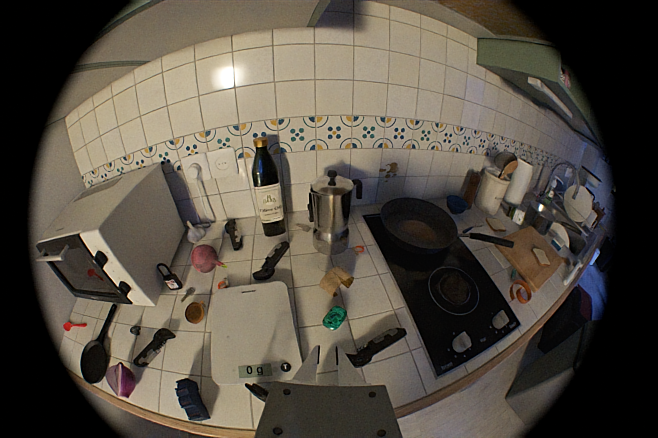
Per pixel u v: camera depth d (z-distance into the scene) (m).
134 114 0.366
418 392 0.257
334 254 0.527
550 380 0.353
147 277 0.354
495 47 0.308
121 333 0.296
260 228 0.619
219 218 0.642
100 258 0.234
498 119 0.554
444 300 0.401
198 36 0.263
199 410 0.201
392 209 0.649
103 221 0.235
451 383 0.257
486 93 0.486
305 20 0.294
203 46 0.321
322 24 0.345
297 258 0.525
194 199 0.580
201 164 0.511
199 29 0.226
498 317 0.319
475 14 0.210
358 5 0.313
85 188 0.423
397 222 0.618
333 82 0.452
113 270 0.274
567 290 0.329
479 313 0.359
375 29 0.362
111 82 0.272
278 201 0.526
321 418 0.100
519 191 0.643
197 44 0.312
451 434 0.570
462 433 0.550
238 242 0.548
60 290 0.250
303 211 0.681
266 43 0.358
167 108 0.395
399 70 0.443
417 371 0.291
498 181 0.582
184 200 0.574
